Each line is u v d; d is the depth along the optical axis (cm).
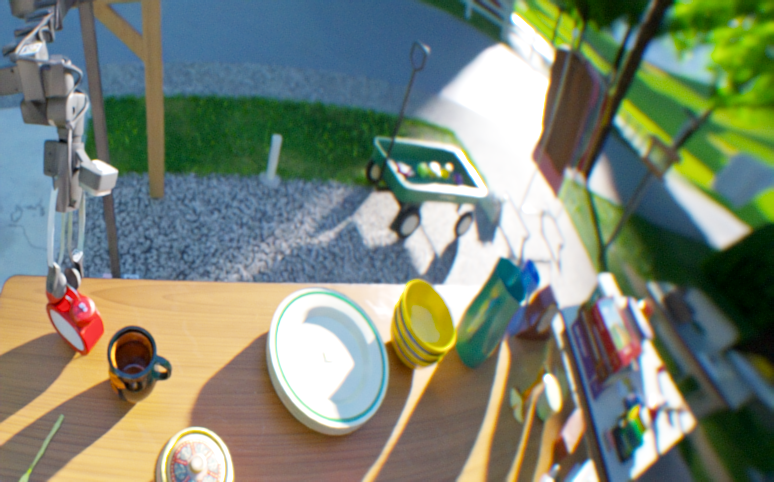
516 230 150.3
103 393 67.2
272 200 199.2
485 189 179.0
